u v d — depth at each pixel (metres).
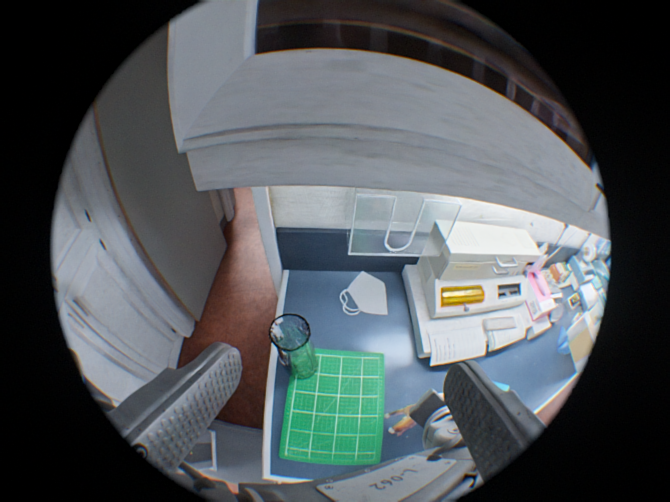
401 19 0.127
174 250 1.114
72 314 0.303
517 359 0.426
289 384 0.435
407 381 0.441
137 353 0.721
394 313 0.580
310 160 0.155
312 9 0.121
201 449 0.504
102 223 0.531
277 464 0.282
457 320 0.511
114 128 0.430
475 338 0.462
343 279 0.660
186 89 0.088
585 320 0.309
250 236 2.045
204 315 1.427
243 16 0.056
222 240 1.824
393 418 0.375
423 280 0.584
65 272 0.294
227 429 0.713
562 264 0.601
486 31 0.069
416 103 0.102
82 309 0.364
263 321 1.444
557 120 0.107
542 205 0.163
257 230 2.107
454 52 0.100
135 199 0.722
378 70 0.090
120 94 0.362
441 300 0.499
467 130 0.109
